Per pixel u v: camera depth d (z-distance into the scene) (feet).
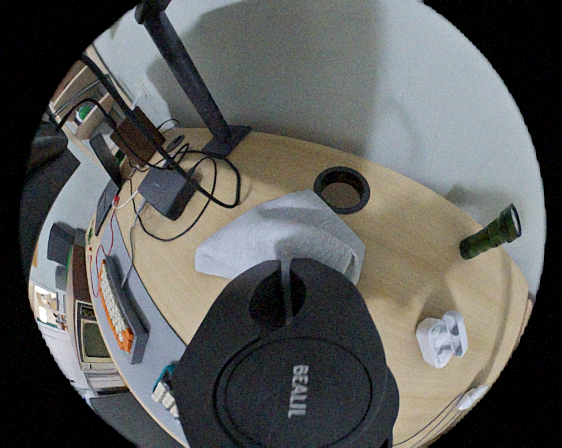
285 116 0.900
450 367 0.207
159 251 0.716
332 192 1.411
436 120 0.374
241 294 0.223
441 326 0.264
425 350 0.279
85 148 0.985
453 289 0.357
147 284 0.657
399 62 0.273
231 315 0.179
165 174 0.822
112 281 0.618
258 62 0.573
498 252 0.283
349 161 0.668
